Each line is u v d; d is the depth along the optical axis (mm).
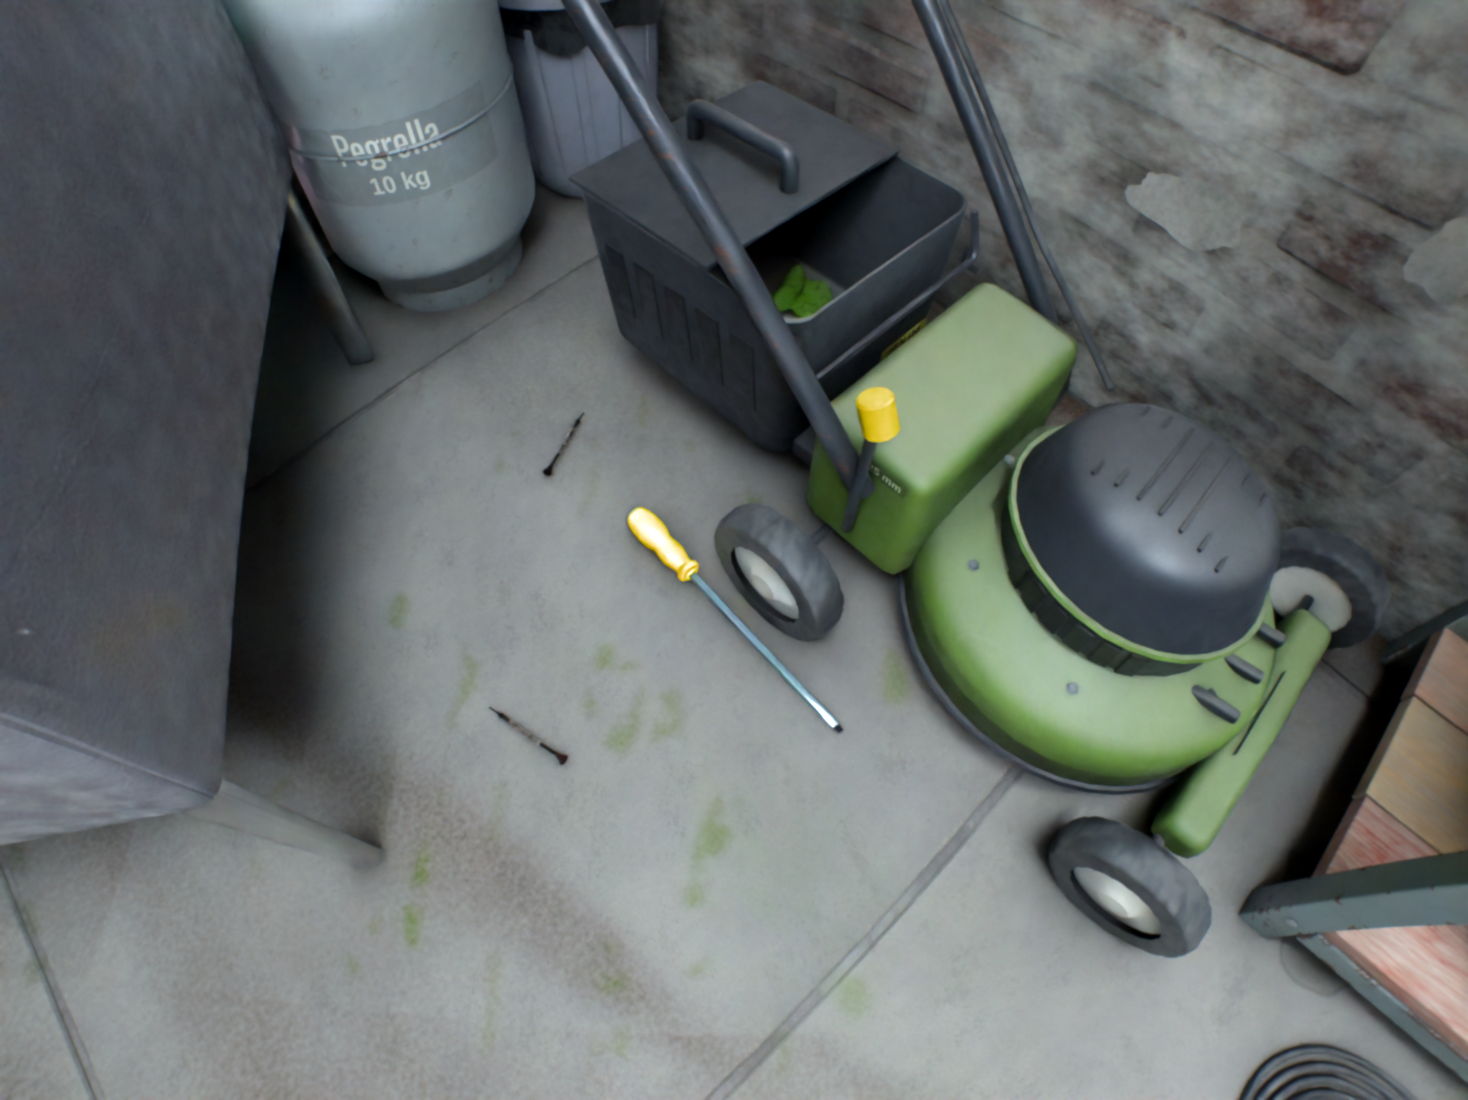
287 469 929
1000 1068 614
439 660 807
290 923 673
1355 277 620
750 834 721
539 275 1089
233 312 566
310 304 1074
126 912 672
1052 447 632
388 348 1025
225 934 666
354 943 667
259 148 652
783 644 815
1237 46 584
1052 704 640
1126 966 652
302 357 1022
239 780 740
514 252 1079
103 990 638
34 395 331
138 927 666
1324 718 762
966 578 695
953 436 656
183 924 669
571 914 685
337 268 1112
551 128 1051
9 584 300
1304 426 743
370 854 681
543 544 874
